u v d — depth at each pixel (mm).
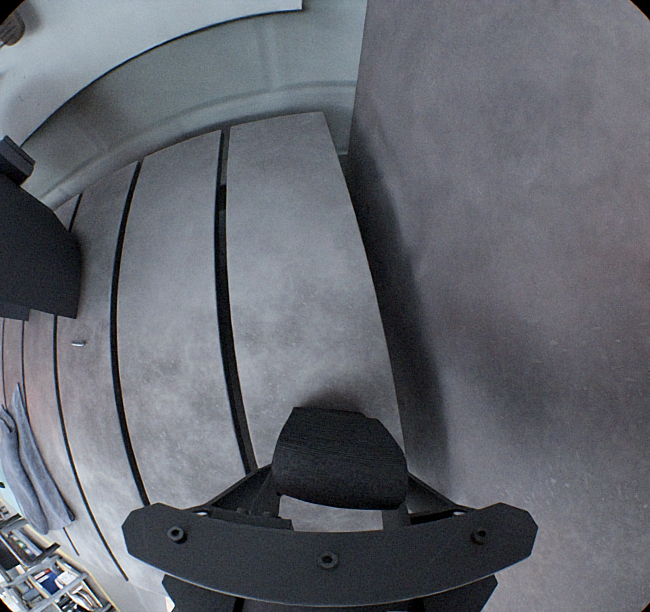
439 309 213
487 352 148
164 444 177
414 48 112
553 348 88
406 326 307
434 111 133
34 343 186
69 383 181
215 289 209
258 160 240
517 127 74
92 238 219
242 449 186
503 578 82
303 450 81
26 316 187
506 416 127
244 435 454
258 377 194
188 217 224
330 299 209
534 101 56
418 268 242
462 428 187
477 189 124
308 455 79
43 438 158
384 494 70
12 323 188
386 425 188
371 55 178
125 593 540
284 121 256
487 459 146
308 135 250
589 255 60
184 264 213
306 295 209
